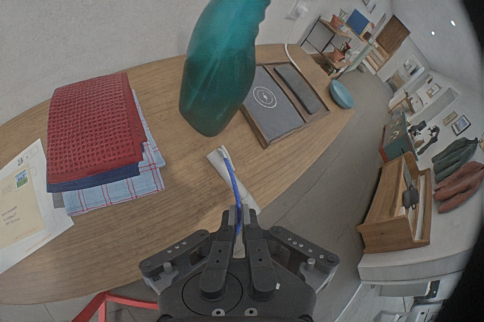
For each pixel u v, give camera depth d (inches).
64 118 8.84
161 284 3.05
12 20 4.48
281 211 40.66
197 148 10.43
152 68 12.93
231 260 3.41
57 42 7.81
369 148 61.47
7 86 7.24
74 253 6.41
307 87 14.60
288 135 11.26
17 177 7.19
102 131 8.99
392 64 117.62
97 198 7.89
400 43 85.71
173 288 2.72
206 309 2.12
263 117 11.89
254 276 2.48
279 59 17.20
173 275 3.35
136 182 8.63
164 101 11.61
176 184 9.24
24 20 5.08
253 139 11.40
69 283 5.47
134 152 8.87
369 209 44.67
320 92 16.13
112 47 10.78
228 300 2.26
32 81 8.61
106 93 10.18
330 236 38.28
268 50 17.64
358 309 21.96
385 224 27.46
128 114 9.77
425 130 41.26
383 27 104.28
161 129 10.61
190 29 12.84
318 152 12.01
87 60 10.45
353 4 45.90
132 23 9.93
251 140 11.34
